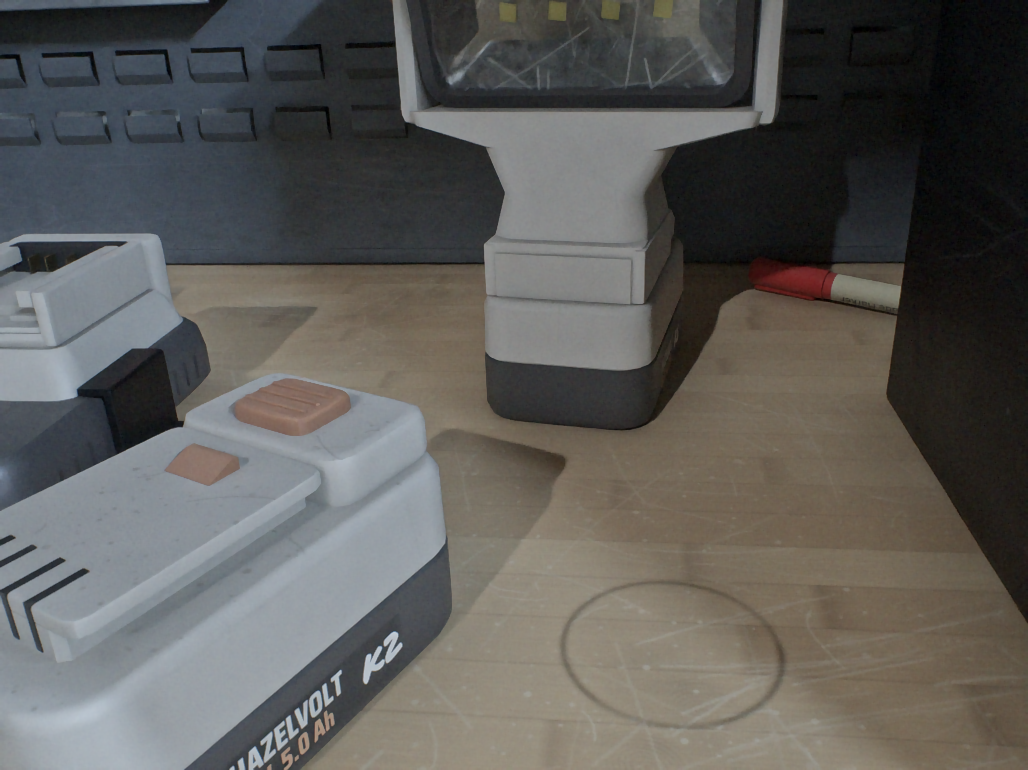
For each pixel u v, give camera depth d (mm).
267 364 470
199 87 598
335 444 228
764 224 593
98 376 360
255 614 196
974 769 215
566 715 236
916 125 558
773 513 321
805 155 573
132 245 404
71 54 679
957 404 311
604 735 229
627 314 362
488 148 378
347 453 225
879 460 354
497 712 237
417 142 597
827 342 471
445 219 616
